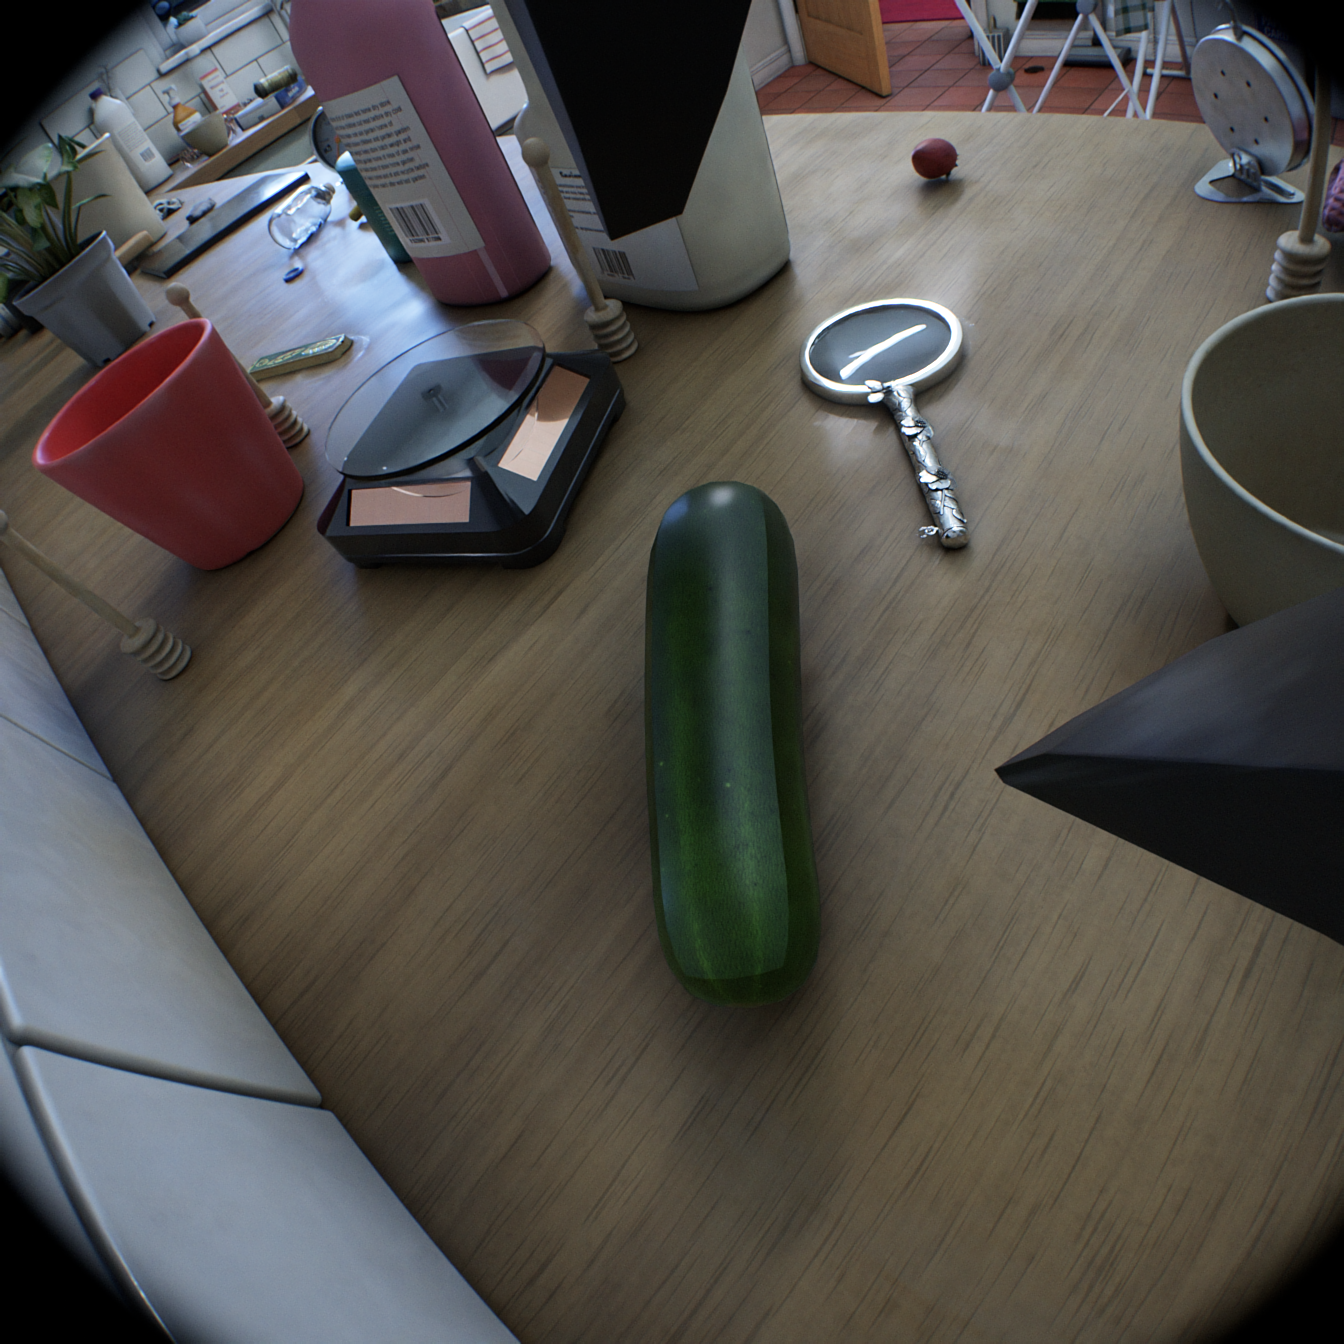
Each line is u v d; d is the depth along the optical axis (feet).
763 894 0.530
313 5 1.089
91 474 1.015
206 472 1.109
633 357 1.248
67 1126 0.369
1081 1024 0.532
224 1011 0.661
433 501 0.991
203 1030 0.600
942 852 0.638
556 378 1.066
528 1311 0.519
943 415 0.948
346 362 1.608
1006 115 1.421
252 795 0.921
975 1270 0.462
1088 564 0.759
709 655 0.641
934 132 1.454
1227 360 0.595
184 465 1.077
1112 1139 0.483
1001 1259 0.461
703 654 0.642
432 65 1.182
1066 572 0.761
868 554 0.852
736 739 0.603
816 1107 0.553
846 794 0.694
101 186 3.041
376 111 1.216
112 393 1.198
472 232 1.399
